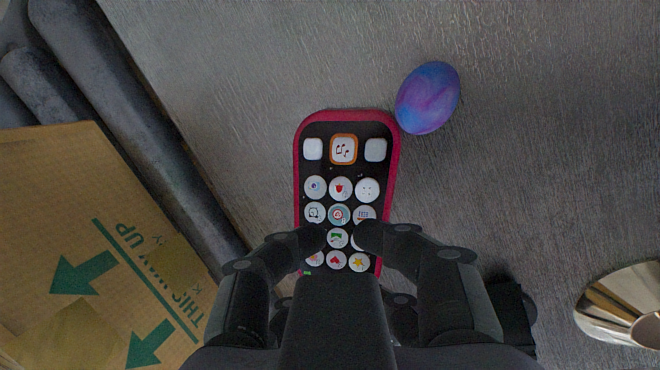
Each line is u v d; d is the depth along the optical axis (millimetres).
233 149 286
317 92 242
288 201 295
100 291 268
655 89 196
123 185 315
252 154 282
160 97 282
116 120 307
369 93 232
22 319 223
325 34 224
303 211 275
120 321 273
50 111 328
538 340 292
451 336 79
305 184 260
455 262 110
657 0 182
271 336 150
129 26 262
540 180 229
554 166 224
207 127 283
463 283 98
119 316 274
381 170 238
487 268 272
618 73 196
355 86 233
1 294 218
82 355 244
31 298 230
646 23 186
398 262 136
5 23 310
